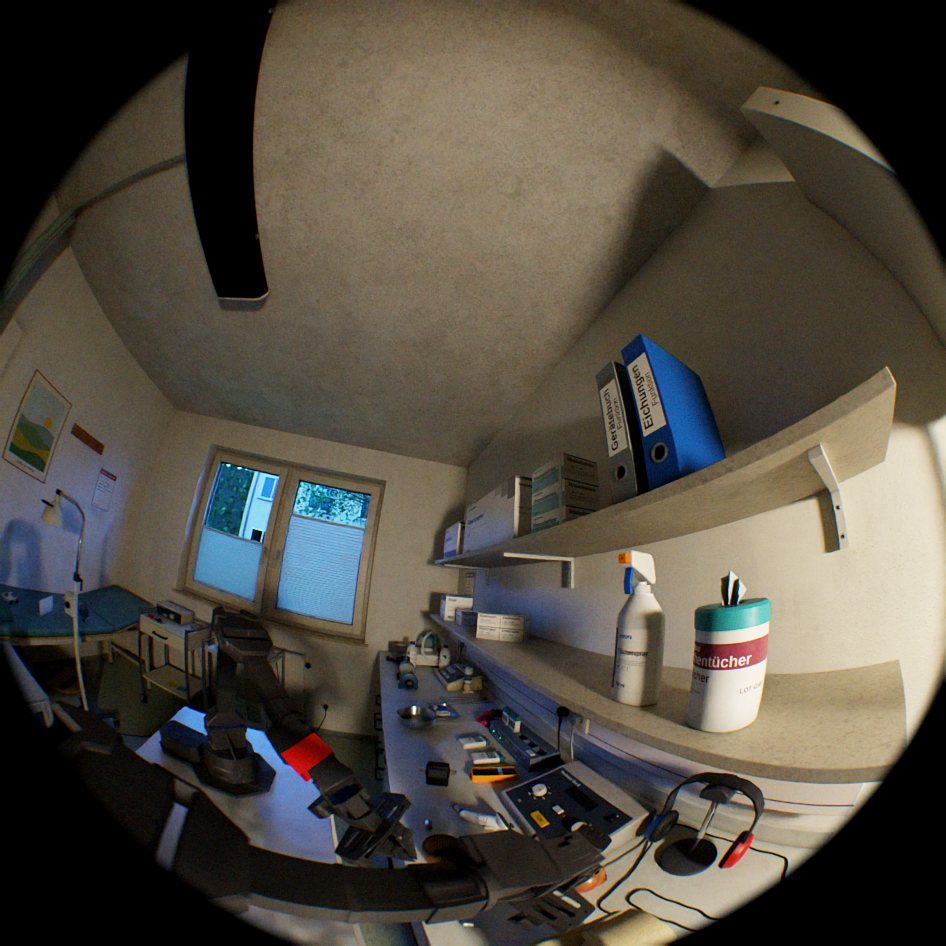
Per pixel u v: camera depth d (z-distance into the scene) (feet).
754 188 0.922
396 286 3.337
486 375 5.010
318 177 1.754
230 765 0.717
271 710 0.779
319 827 0.629
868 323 0.436
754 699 0.542
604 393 1.791
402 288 3.371
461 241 2.720
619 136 1.272
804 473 0.725
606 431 1.721
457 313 3.772
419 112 1.243
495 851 0.251
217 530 6.068
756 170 0.787
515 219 2.409
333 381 5.301
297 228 2.313
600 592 2.668
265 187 1.655
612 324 3.212
